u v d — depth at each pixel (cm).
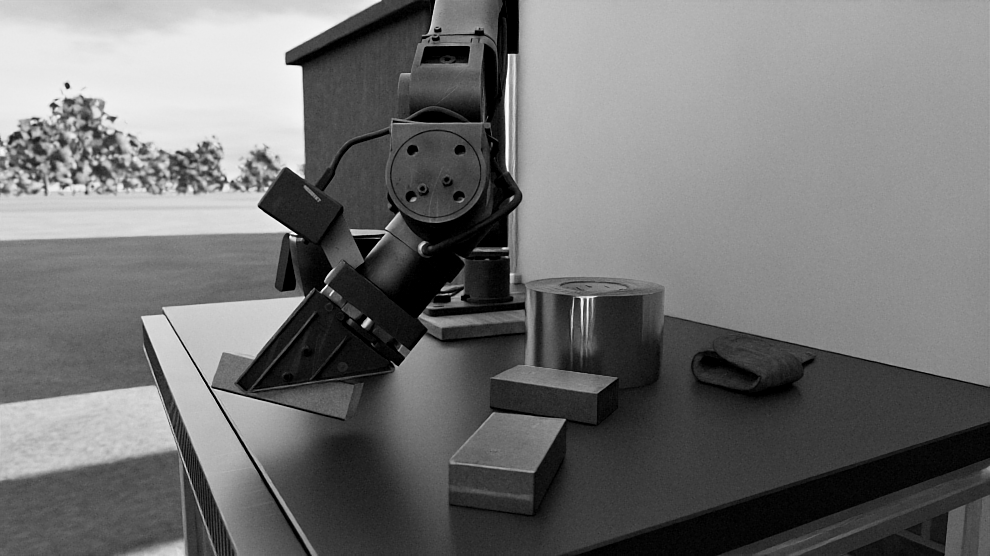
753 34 81.7
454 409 56.0
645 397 59.2
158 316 97.7
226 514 38.6
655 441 49.0
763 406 56.9
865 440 49.2
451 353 74.9
